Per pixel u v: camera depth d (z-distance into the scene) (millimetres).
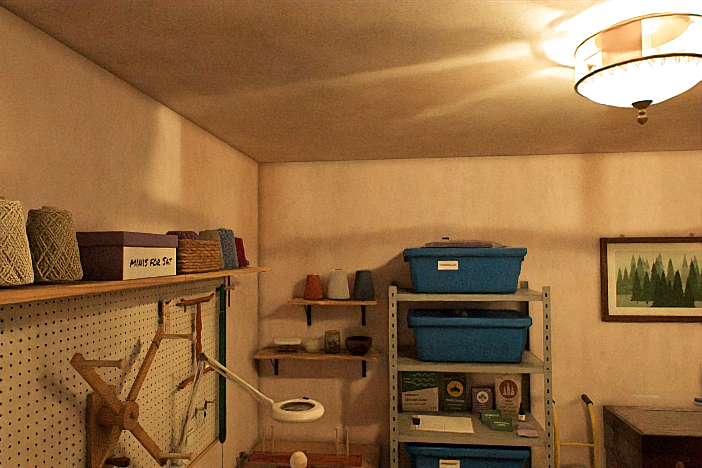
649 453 2190
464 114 1914
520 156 2733
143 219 1625
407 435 2313
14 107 1093
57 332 1189
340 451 2663
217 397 2187
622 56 1108
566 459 2655
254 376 2789
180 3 1053
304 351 2752
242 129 2121
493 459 2299
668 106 1827
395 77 1506
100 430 1324
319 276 2744
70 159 1274
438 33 1206
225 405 2182
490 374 2715
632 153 2665
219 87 1585
